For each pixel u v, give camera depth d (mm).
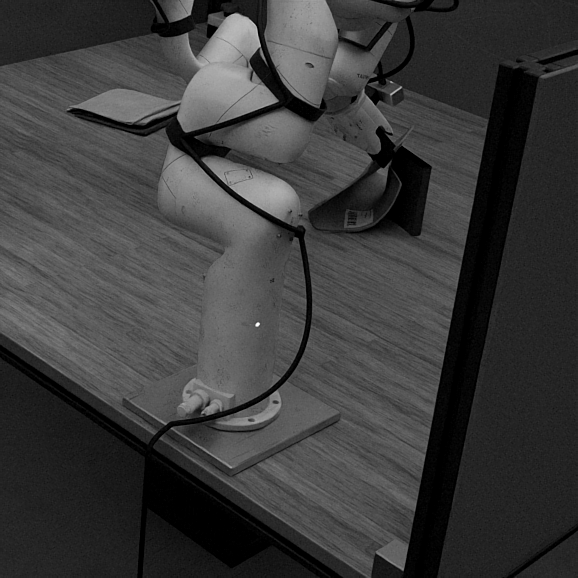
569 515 1536
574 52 1183
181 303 1947
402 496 1571
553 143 1158
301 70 1492
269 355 1627
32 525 2551
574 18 2512
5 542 2501
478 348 1236
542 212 1194
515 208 1161
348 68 1857
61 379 1762
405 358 1853
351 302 1986
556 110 1138
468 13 2680
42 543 2506
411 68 2823
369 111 2011
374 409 1732
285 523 1512
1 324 1857
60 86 2715
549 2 2541
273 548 2541
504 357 1257
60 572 2438
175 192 1565
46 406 2913
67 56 2882
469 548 1376
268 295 1576
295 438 1646
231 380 1623
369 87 2059
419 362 1846
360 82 1869
